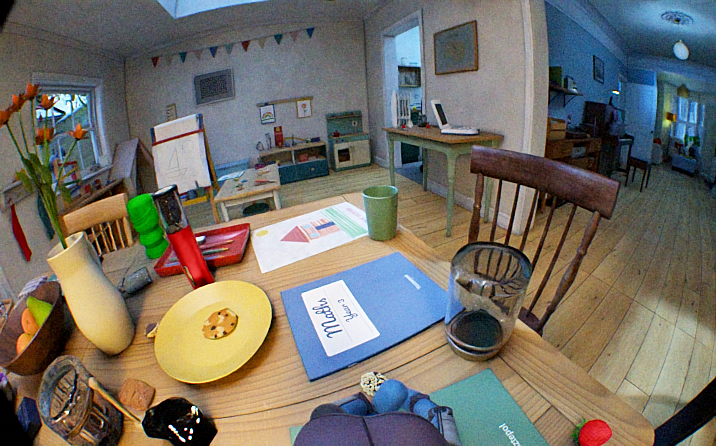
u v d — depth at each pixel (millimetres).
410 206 2582
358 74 3886
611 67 3192
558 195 545
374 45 3442
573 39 2375
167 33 1923
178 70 2474
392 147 2562
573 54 2456
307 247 511
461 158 2397
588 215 2159
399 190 3037
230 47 2760
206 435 136
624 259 1423
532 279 1418
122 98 2008
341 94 3888
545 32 1356
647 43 2491
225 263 438
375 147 4285
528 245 1780
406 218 2327
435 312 331
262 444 152
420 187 3108
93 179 1456
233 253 473
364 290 381
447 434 102
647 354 687
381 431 74
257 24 2810
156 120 2548
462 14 1799
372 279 406
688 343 586
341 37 3509
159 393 162
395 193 533
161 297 329
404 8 2504
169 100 2566
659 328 783
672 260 1244
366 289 383
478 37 1752
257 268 442
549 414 170
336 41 3502
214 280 397
